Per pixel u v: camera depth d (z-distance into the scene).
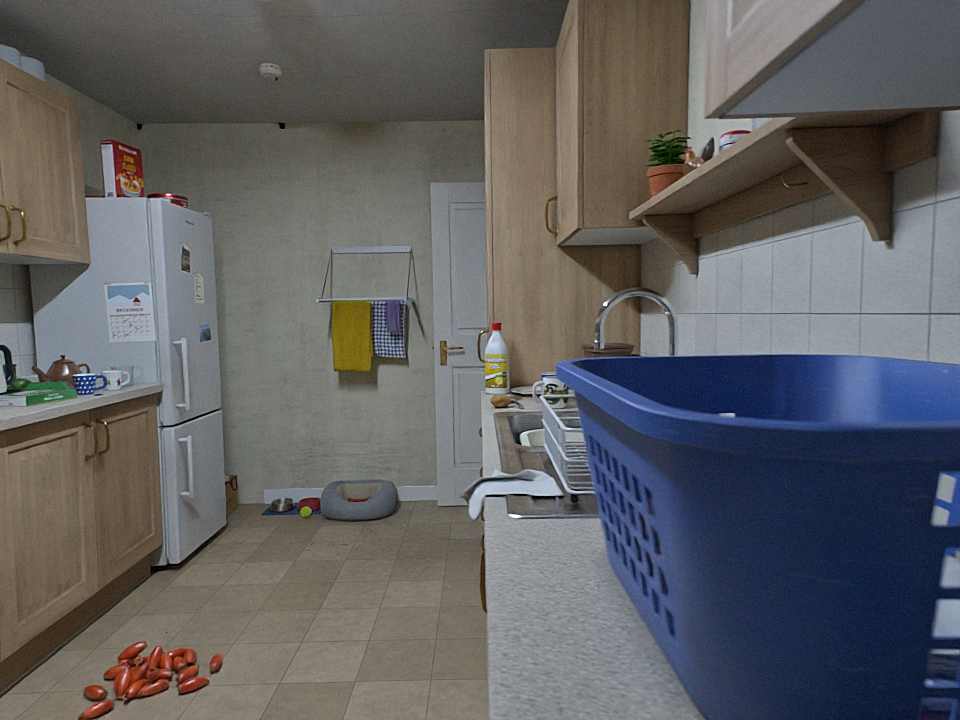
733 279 1.500
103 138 3.492
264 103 3.475
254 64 2.943
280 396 3.952
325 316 3.913
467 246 3.732
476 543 3.234
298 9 2.426
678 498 0.421
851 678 0.383
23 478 2.060
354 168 3.843
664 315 2.053
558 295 2.346
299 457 3.981
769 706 0.409
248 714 1.906
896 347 0.929
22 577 2.059
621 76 1.800
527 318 2.353
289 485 3.996
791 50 0.604
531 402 2.052
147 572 2.909
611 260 2.335
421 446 3.973
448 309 3.753
